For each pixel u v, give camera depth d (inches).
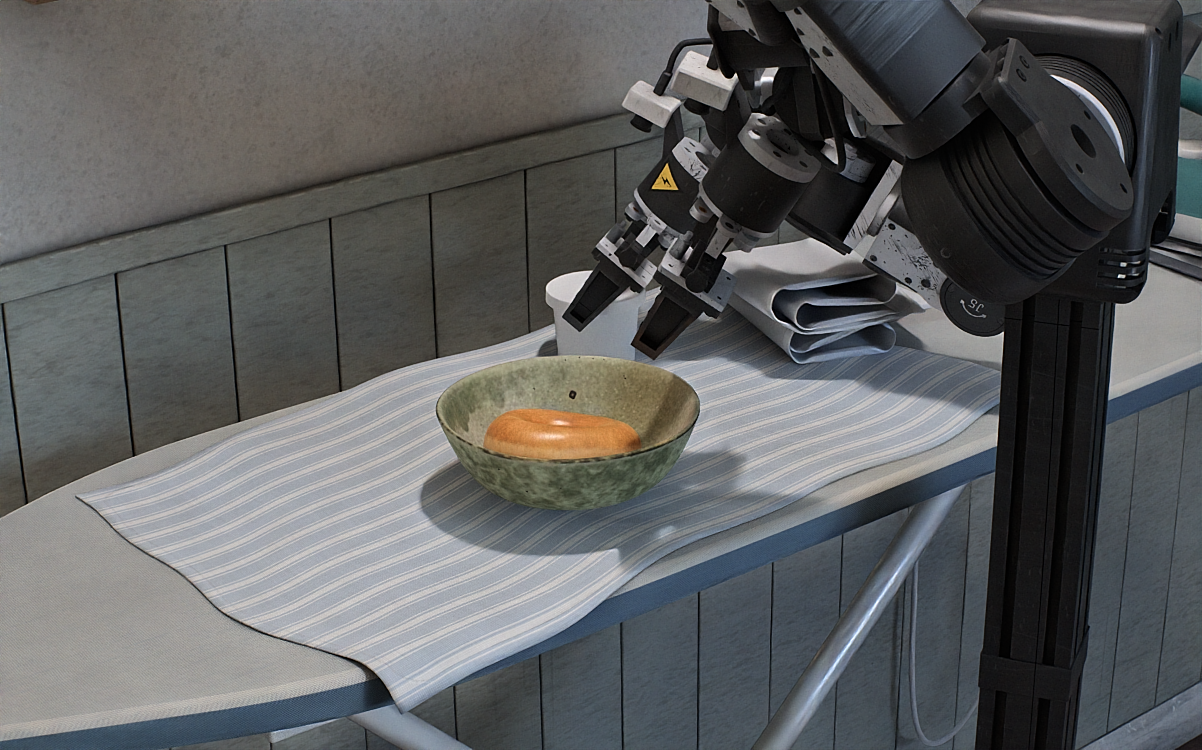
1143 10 49.84
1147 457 100.57
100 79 62.51
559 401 60.84
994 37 49.82
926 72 44.67
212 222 65.82
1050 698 56.42
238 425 63.38
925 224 45.88
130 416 66.35
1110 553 100.98
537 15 71.66
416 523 57.44
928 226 45.83
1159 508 102.51
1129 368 66.37
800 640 88.80
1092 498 55.23
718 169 53.36
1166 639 106.51
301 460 61.06
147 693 49.57
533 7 71.46
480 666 51.44
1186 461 102.80
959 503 92.60
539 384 60.75
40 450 64.62
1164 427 100.74
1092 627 101.92
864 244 76.86
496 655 51.75
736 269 69.12
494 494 58.98
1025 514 54.88
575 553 55.80
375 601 53.57
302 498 58.86
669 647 84.13
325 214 68.30
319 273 69.09
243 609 53.12
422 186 70.29
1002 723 57.75
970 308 62.39
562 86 73.19
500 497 58.81
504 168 72.11
